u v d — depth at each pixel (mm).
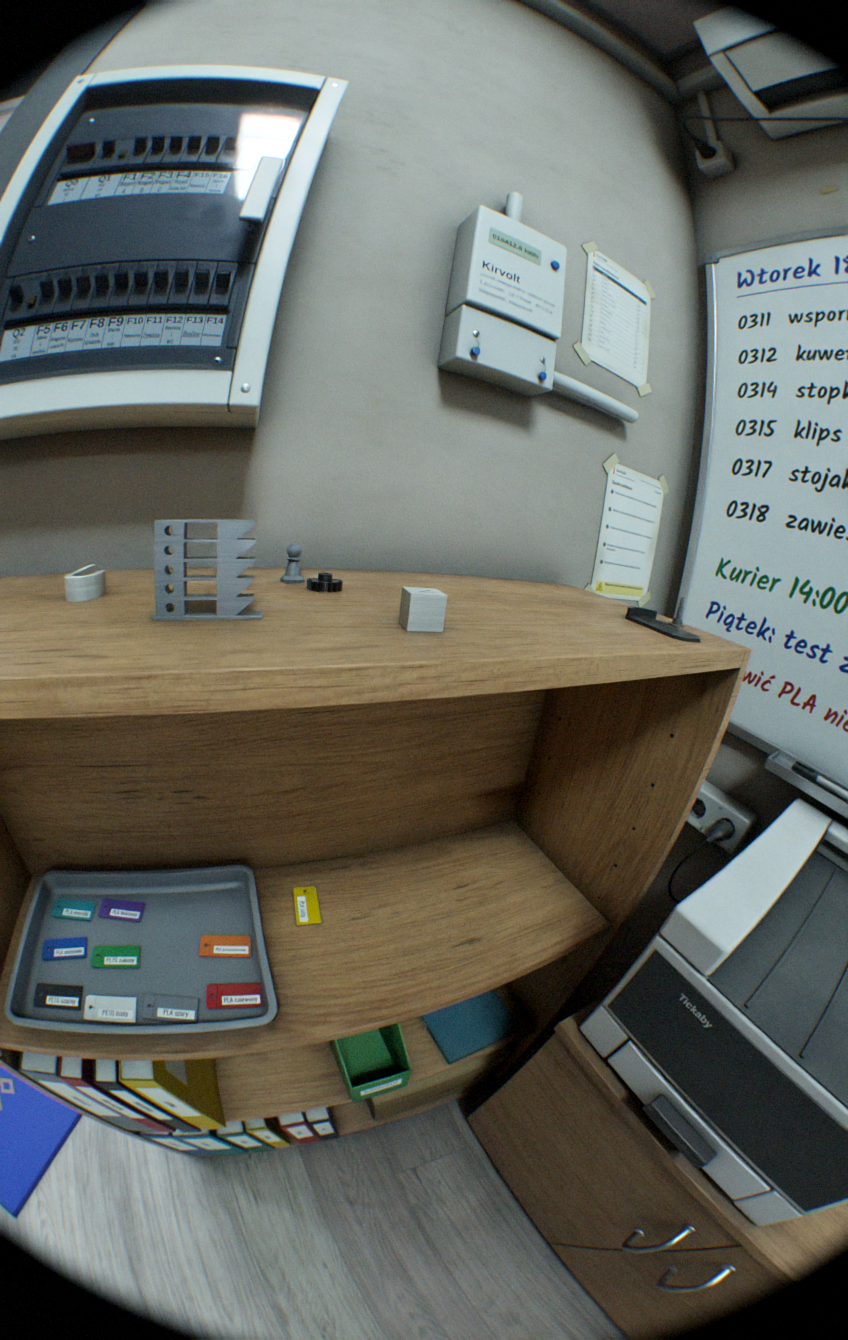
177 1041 233
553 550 545
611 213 372
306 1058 467
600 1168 239
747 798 540
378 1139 535
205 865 447
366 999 333
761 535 501
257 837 466
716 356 497
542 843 588
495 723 562
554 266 336
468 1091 642
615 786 463
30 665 112
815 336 325
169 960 313
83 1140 273
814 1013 161
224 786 425
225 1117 324
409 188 281
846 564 379
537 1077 387
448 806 582
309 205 257
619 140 303
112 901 352
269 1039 267
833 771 401
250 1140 356
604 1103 273
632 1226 150
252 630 186
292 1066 446
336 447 386
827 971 195
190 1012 264
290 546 308
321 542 417
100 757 349
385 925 432
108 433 281
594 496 544
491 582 453
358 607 256
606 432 515
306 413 360
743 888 275
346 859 529
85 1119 329
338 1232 280
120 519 317
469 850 578
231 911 401
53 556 294
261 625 196
